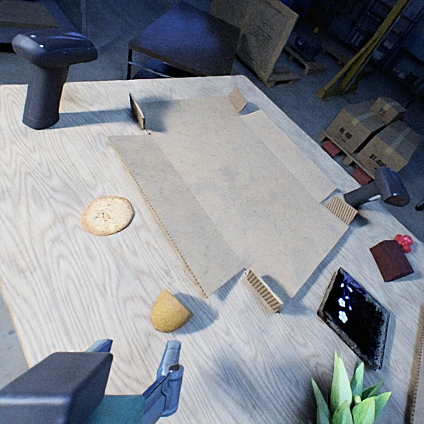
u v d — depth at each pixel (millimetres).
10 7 1475
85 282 309
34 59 350
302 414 314
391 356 422
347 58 5088
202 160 535
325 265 492
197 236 401
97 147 448
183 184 469
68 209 357
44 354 254
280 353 350
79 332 276
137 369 277
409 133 2595
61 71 398
